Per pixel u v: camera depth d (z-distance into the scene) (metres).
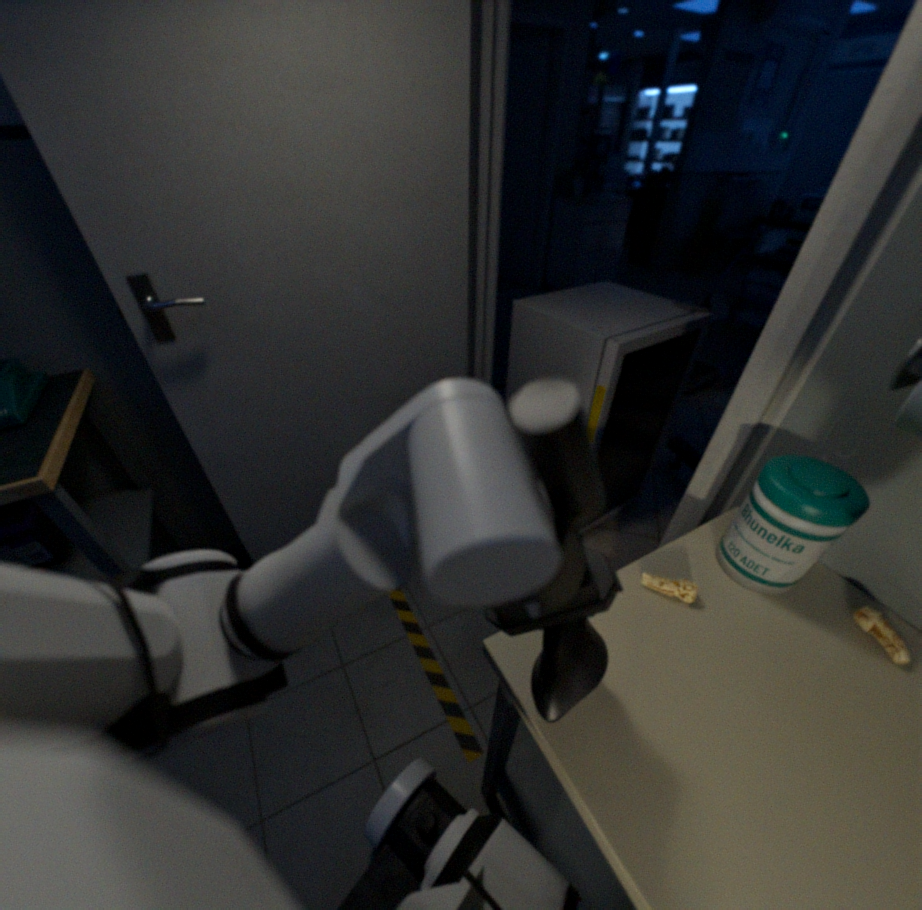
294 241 0.951
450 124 0.942
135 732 0.233
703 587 0.543
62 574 0.966
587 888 0.699
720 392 2.626
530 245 4.187
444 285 1.177
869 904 0.308
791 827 0.347
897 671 0.450
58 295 0.900
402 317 1.181
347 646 1.333
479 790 1.029
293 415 1.216
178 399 1.047
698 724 0.414
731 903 0.312
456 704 1.191
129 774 0.064
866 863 0.327
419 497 0.205
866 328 0.451
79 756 0.056
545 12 2.950
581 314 1.269
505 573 0.187
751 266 5.198
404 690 1.225
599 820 0.356
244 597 0.273
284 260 0.966
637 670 0.460
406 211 1.016
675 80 8.598
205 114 0.759
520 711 0.444
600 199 3.592
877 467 0.481
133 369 1.055
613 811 0.361
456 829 0.504
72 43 0.640
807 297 0.481
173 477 1.277
